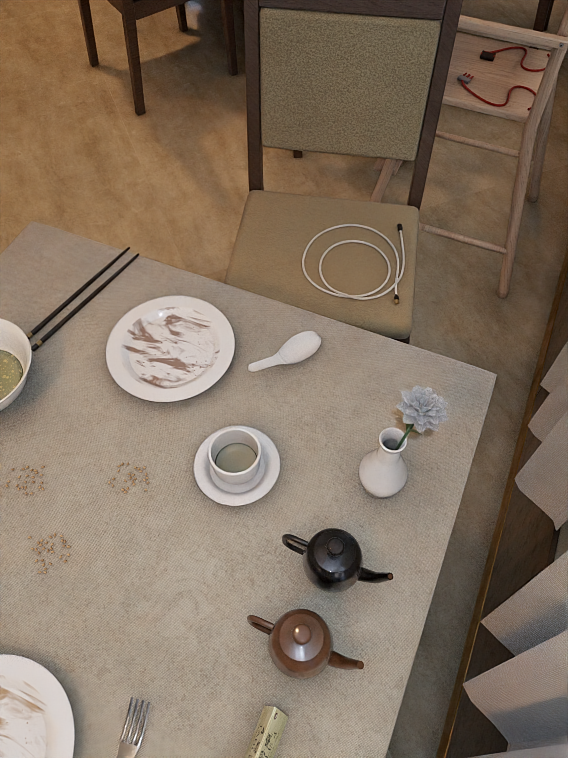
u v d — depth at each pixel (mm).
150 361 988
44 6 2970
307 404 952
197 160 2380
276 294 1442
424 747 1363
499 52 1763
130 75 2410
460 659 1454
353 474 891
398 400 954
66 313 1050
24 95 2607
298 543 781
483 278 2057
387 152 1508
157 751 716
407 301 1428
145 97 2590
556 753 501
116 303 1060
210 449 848
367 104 1429
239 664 763
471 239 1906
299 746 717
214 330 1010
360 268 1480
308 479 888
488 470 1701
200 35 2825
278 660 710
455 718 1306
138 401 959
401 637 777
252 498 856
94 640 779
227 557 831
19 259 1115
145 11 2251
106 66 2708
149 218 2221
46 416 947
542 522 1166
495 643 1196
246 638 778
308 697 743
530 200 2239
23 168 2368
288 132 1511
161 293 1070
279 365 990
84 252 1122
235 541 843
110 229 2195
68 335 1026
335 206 1590
